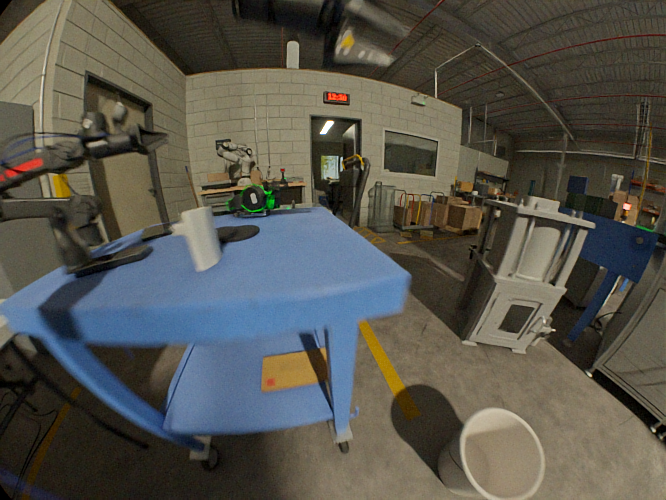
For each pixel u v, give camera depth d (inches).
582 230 17.13
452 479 10.28
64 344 3.86
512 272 27.07
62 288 3.62
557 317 34.98
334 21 4.61
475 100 223.03
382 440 18.59
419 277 64.03
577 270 36.45
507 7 46.90
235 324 5.12
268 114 88.89
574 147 205.37
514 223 23.23
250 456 15.43
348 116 101.87
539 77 98.23
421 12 73.08
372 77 208.92
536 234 22.53
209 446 13.11
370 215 135.02
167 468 10.15
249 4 3.48
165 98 52.73
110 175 35.23
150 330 4.26
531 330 25.93
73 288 3.86
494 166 164.86
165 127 58.12
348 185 34.26
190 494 8.31
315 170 257.21
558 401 15.78
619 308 19.20
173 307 4.28
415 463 14.90
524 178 346.09
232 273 6.26
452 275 64.46
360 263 7.17
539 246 22.60
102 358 21.39
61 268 5.24
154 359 26.51
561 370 20.84
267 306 5.19
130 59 25.61
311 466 15.28
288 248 8.78
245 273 6.29
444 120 118.82
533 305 24.89
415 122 114.42
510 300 26.65
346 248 8.76
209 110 77.30
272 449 16.91
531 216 22.46
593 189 188.92
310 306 5.64
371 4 3.67
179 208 77.03
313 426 20.78
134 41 22.86
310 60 167.59
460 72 144.99
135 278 5.37
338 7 3.37
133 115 39.51
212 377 15.38
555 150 249.64
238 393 14.27
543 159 284.42
